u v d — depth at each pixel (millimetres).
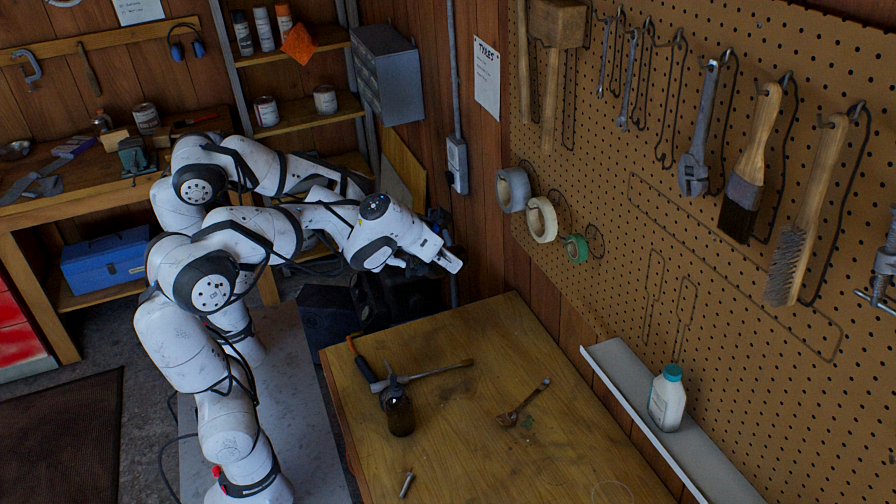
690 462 1072
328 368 1723
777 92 740
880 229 689
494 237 2007
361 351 1768
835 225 744
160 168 2736
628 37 1031
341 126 3601
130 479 2534
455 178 2101
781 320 870
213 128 3048
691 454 1085
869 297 686
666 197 1048
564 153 1351
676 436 1118
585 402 1564
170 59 3093
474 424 1534
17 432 2767
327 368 1724
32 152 2983
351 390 1652
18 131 3016
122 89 3087
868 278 719
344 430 1547
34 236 3237
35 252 3192
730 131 869
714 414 1079
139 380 2988
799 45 726
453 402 1595
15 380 3045
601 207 1262
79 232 3385
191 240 1133
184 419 1712
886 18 647
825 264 773
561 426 1510
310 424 1668
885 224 681
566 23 1112
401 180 2897
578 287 1459
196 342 1148
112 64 3012
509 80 1520
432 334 1804
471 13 1703
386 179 3125
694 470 1059
